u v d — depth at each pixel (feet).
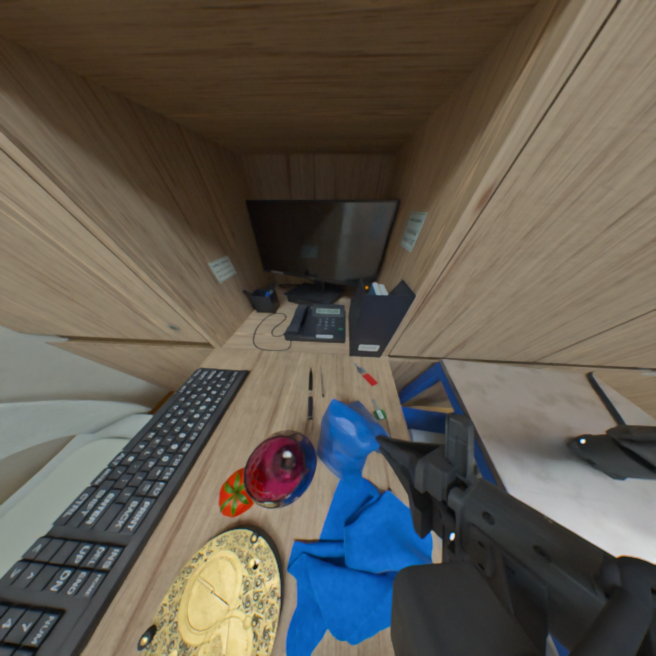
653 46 0.354
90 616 0.529
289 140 1.286
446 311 1.023
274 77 0.659
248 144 1.379
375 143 1.326
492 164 0.510
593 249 0.685
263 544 0.636
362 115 0.924
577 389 1.152
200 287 1.309
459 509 0.356
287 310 2.192
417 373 1.803
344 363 1.457
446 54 0.552
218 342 1.560
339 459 0.702
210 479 0.832
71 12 0.444
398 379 1.978
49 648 0.498
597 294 0.859
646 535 0.637
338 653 0.510
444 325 1.131
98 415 1.673
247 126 1.068
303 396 1.200
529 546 0.297
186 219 1.149
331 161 1.647
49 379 1.795
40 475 1.507
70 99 0.640
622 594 0.221
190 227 1.184
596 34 0.351
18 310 1.294
